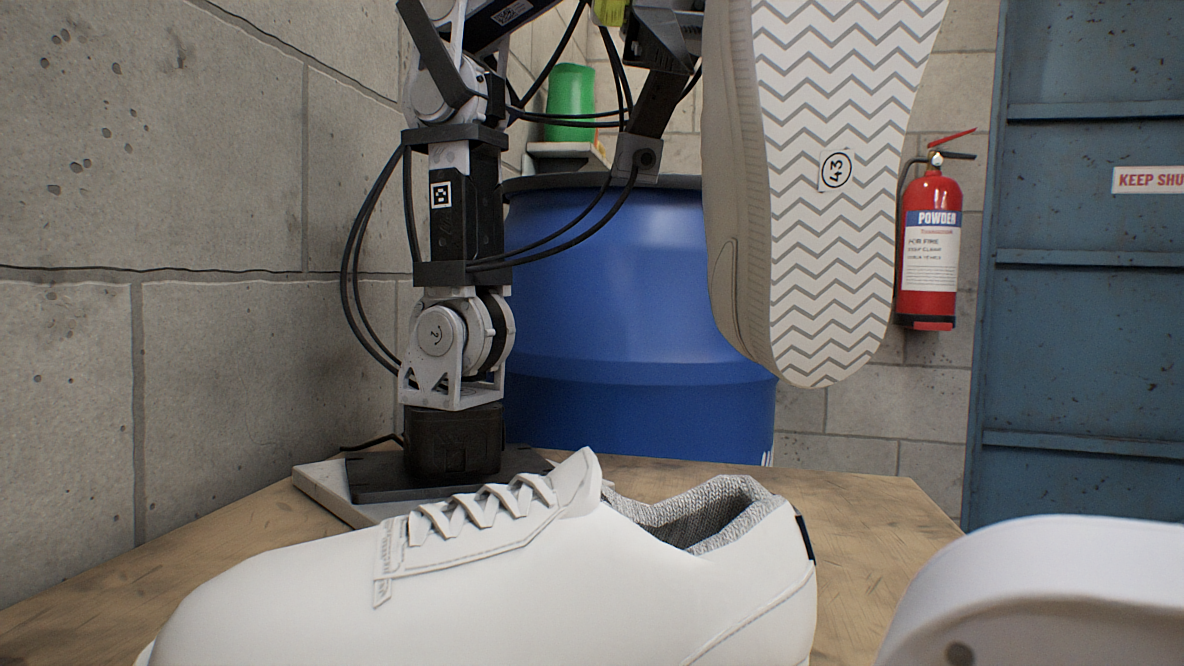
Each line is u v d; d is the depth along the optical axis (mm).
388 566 271
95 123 453
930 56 1868
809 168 335
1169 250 1882
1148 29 1858
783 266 349
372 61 803
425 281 576
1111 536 151
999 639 135
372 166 816
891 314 1931
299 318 685
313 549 295
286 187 655
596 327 918
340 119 742
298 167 672
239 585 277
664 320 910
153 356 507
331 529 537
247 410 614
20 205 408
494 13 575
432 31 563
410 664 252
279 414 660
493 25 592
